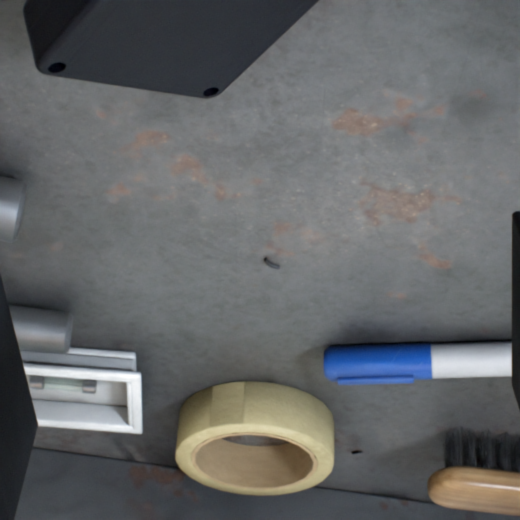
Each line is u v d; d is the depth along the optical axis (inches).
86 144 17.51
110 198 18.52
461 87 16.13
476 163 17.38
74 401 23.58
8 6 15.39
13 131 17.36
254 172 17.82
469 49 15.56
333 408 23.57
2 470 4.56
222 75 14.83
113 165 17.86
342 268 19.69
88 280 20.38
